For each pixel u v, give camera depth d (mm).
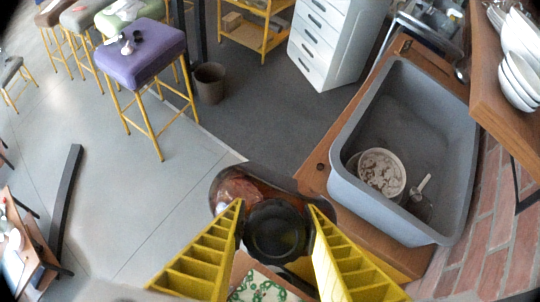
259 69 2129
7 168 1372
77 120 1700
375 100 749
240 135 1792
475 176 606
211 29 2364
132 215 1427
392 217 537
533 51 215
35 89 1814
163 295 59
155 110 1821
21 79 1868
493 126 230
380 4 1455
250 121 1857
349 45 1685
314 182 669
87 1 1344
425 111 803
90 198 1427
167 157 1648
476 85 255
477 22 360
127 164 1585
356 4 1381
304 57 2029
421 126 809
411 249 601
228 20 2021
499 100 230
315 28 1750
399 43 1059
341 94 2093
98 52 1060
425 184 691
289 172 1696
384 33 2716
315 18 1700
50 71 1947
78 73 1951
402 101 837
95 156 1577
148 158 1627
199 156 1680
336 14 1499
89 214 1375
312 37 1849
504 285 265
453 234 473
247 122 1851
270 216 127
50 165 1479
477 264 381
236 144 1754
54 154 1528
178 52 1215
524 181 353
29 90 1801
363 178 656
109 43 1064
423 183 690
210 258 94
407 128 795
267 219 127
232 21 2042
